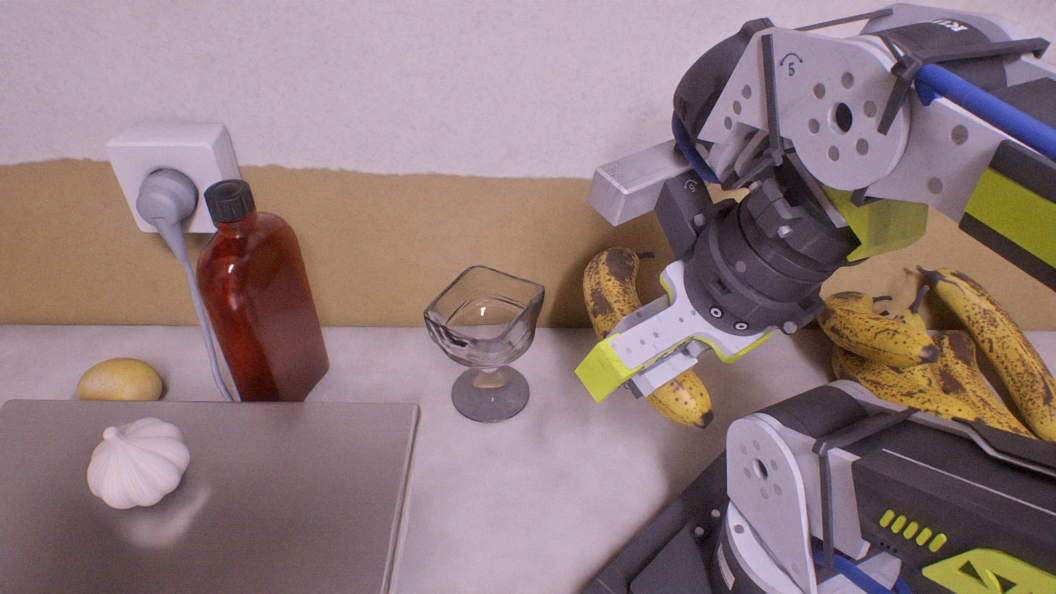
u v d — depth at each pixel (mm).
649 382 389
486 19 523
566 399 629
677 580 455
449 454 585
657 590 450
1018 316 695
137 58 546
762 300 350
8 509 437
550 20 522
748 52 298
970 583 267
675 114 384
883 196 260
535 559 512
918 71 227
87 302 708
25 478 454
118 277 687
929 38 250
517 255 660
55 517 432
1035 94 238
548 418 613
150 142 541
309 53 541
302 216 637
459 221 637
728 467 408
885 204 293
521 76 550
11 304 713
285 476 453
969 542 264
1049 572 236
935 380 599
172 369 664
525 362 665
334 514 431
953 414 520
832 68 260
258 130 584
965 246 643
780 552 382
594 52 536
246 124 580
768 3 510
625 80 550
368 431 480
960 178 230
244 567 405
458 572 505
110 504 420
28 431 484
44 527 427
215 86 560
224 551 413
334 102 567
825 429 364
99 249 665
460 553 517
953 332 646
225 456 466
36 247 666
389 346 684
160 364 669
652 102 561
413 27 527
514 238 648
